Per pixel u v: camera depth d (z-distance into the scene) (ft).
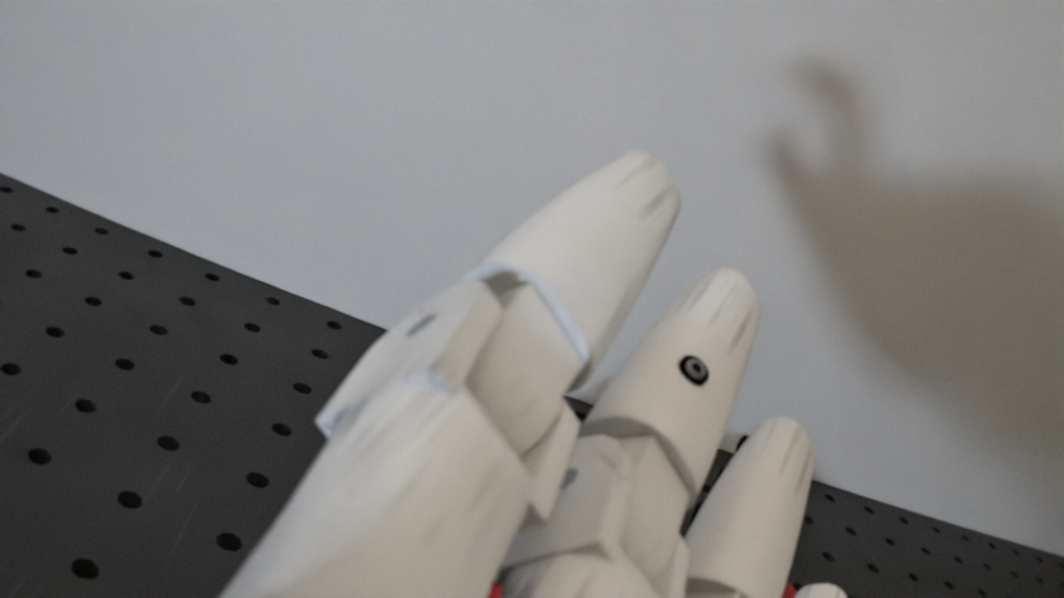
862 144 1.781
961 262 1.905
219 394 1.338
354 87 1.694
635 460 0.221
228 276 1.795
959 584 1.824
